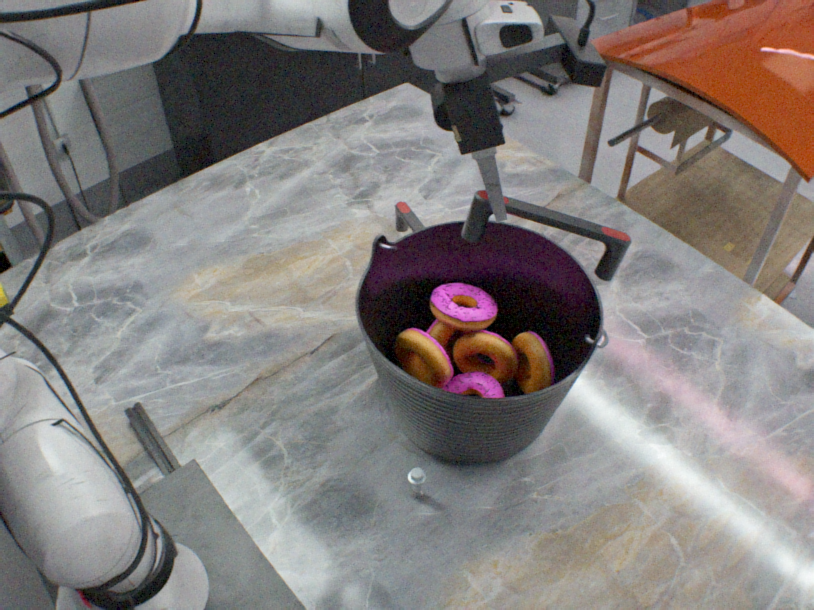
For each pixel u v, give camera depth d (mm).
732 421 970
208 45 2121
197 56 2118
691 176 2099
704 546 824
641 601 775
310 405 1005
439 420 816
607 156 3097
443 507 884
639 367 1052
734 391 1011
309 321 1129
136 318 1134
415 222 1219
